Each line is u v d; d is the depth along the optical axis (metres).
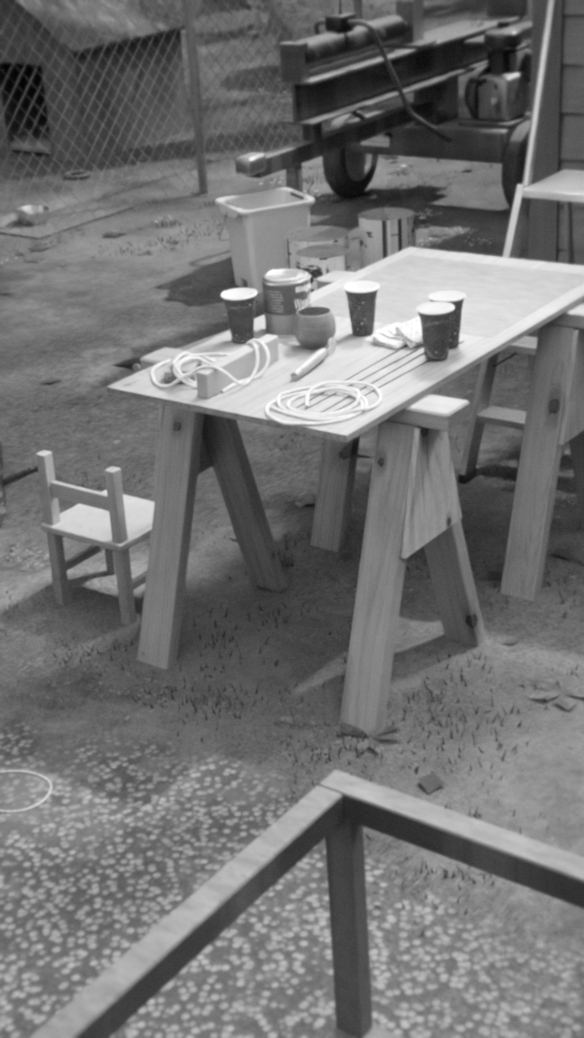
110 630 3.799
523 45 7.174
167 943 1.519
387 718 3.361
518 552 3.821
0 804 3.162
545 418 3.757
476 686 3.460
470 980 2.620
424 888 2.839
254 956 2.702
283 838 1.657
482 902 2.796
